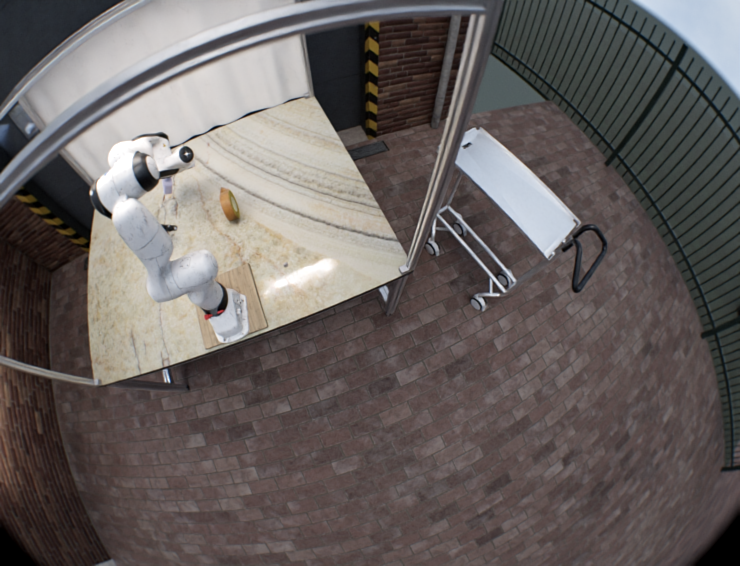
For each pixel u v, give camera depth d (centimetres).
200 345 98.4
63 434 117.2
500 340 178.6
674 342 156.6
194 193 134.5
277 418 156.0
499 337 179.7
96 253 117.5
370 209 127.8
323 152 145.0
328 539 112.3
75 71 78.7
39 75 33.5
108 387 152.3
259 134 153.7
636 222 223.4
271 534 111.5
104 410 141.4
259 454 142.8
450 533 111.9
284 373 170.9
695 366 137.3
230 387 164.3
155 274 64.9
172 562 78.4
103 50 82.2
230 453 141.2
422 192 238.5
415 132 274.3
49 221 155.8
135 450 130.0
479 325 184.6
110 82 19.1
